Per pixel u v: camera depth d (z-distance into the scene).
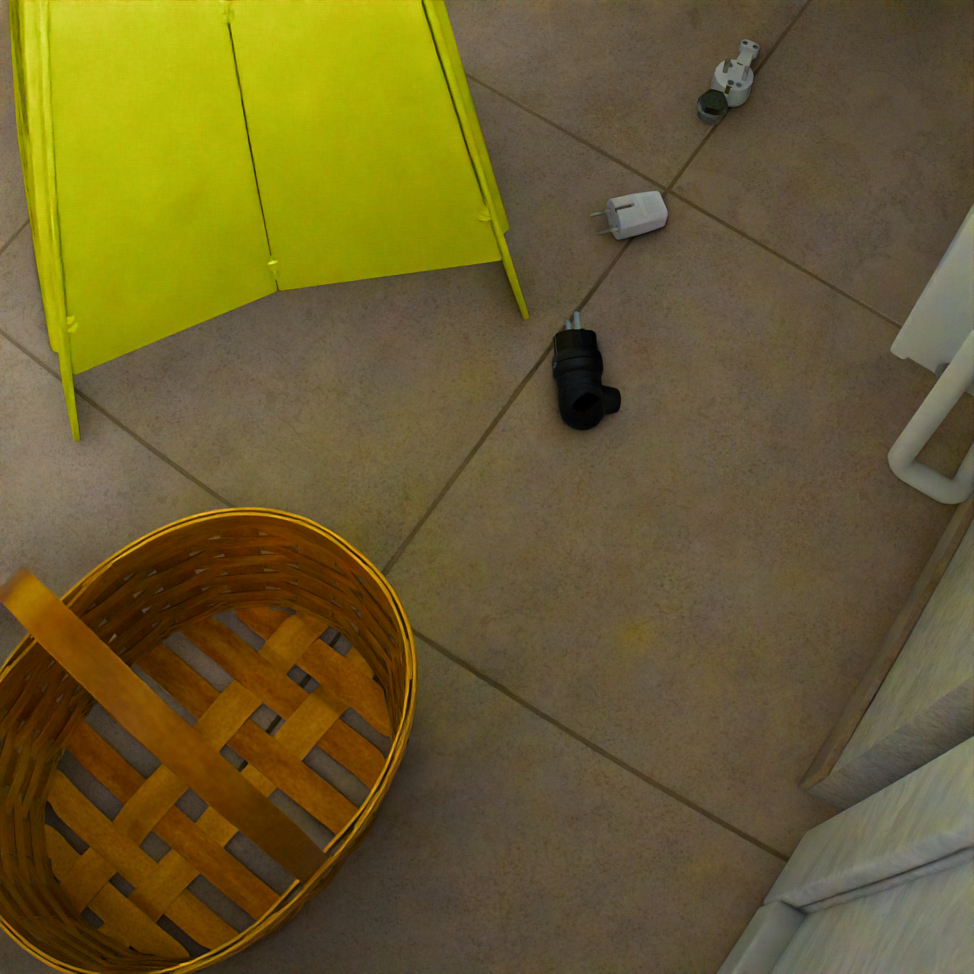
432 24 0.865
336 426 1.184
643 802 1.066
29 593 0.722
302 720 1.059
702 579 1.159
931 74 1.433
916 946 0.637
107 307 1.022
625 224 1.272
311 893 0.902
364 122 0.961
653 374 1.241
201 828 1.009
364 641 1.074
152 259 1.003
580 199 1.314
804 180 1.353
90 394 1.167
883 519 1.202
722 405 1.235
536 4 1.415
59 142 0.842
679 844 1.053
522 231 1.292
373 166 1.010
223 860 0.998
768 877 1.047
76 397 1.164
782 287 1.296
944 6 1.480
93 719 1.037
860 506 1.205
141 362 1.187
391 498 1.160
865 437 1.236
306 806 1.028
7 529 1.100
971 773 0.665
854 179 1.361
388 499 1.160
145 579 0.990
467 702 1.088
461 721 1.080
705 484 1.199
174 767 0.689
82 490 1.126
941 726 0.820
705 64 1.404
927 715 0.817
